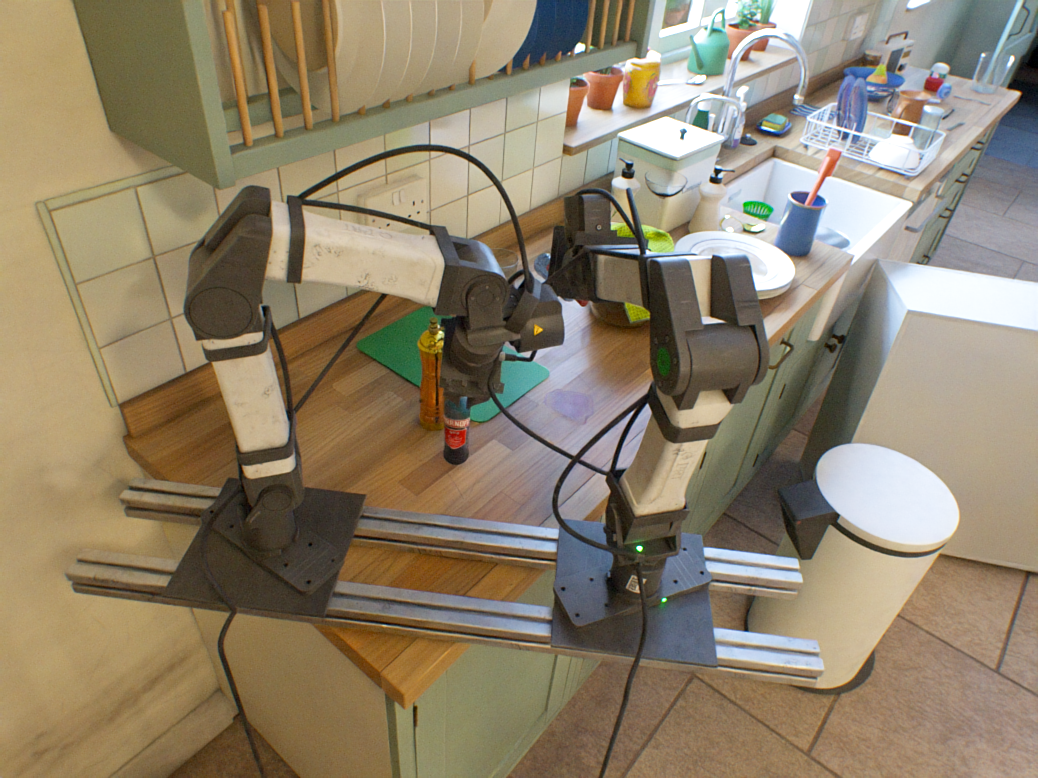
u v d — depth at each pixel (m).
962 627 2.052
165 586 0.878
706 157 1.768
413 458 1.134
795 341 1.852
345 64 0.877
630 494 0.814
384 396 1.244
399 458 1.132
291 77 0.970
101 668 1.312
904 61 3.133
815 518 1.561
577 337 1.426
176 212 1.022
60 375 1.006
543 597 1.200
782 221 1.751
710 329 0.653
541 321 0.808
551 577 1.185
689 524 1.844
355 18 0.830
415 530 0.972
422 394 1.148
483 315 0.758
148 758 1.510
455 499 1.074
